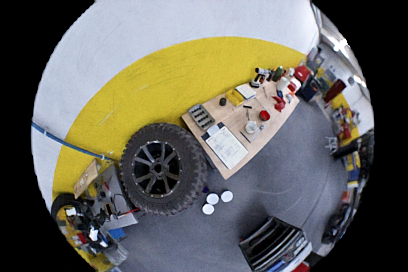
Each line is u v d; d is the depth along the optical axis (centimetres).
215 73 65.8
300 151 151.7
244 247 78.3
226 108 87.0
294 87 112.3
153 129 61.8
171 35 27.0
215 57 51.9
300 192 116.8
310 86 162.8
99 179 58.8
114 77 26.8
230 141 74.9
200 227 112.6
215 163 69.4
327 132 165.3
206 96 85.3
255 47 55.5
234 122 81.5
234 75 79.6
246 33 39.5
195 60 47.3
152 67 36.7
